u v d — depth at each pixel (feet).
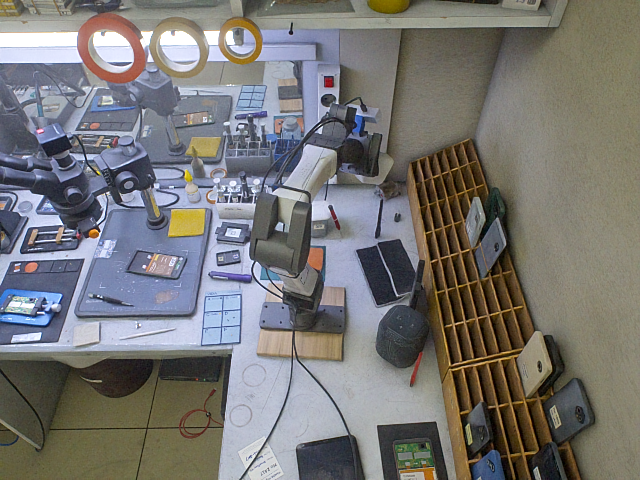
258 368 3.650
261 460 3.237
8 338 3.804
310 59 3.787
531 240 3.305
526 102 3.360
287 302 3.649
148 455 5.609
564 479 2.430
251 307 3.985
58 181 3.524
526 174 3.373
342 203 4.718
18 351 3.744
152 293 4.011
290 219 2.785
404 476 3.144
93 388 6.114
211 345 3.766
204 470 5.505
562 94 2.863
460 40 3.781
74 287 4.103
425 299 4.027
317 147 3.104
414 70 3.973
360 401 3.489
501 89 3.815
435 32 3.729
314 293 3.518
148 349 3.750
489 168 4.104
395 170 4.802
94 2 2.870
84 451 5.639
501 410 3.094
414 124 4.383
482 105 4.237
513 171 3.598
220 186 4.323
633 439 2.246
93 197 3.836
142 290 4.030
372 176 3.733
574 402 2.668
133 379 5.865
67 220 3.824
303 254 2.751
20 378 5.243
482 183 4.128
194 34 2.781
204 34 2.854
